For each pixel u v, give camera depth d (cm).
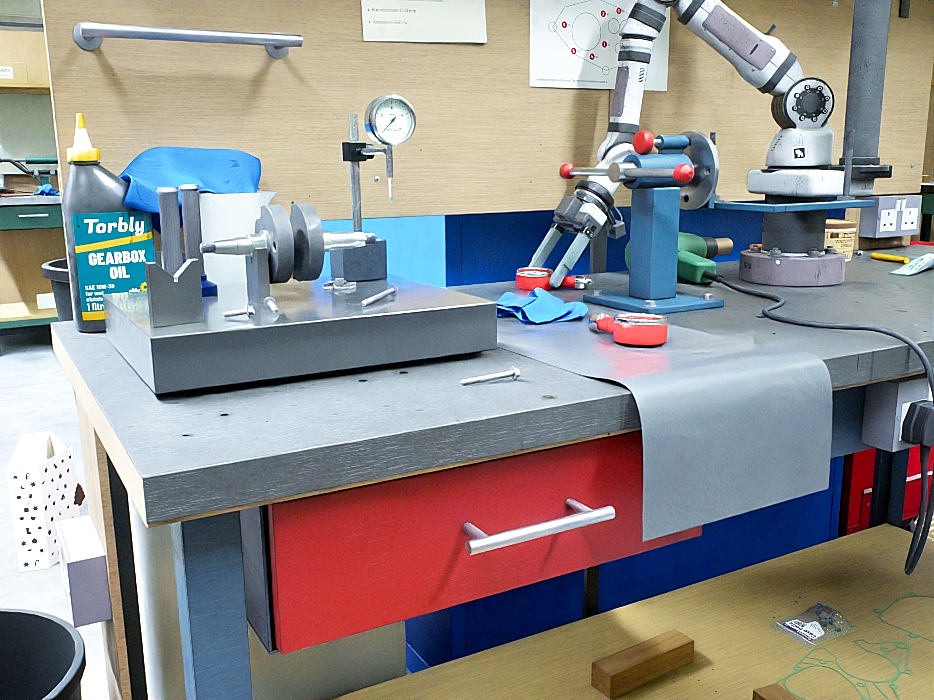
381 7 133.5
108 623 116.5
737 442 88.3
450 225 160.3
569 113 153.5
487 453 76.2
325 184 134.5
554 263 172.9
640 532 89.3
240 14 124.0
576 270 175.8
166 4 119.2
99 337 110.7
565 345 103.1
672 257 128.1
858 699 149.9
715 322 116.5
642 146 123.8
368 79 134.8
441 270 162.7
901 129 196.6
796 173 141.1
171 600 140.4
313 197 134.0
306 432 72.0
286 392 84.2
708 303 126.4
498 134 147.5
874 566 197.6
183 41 121.0
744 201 194.5
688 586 189.4
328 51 131.0
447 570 78.6
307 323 86.5
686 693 152.0
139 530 136.6
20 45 547.3
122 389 85.9
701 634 170.5
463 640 178.9
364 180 137.5
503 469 79.6
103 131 118.2
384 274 114.7
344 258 111.6
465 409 78.0
